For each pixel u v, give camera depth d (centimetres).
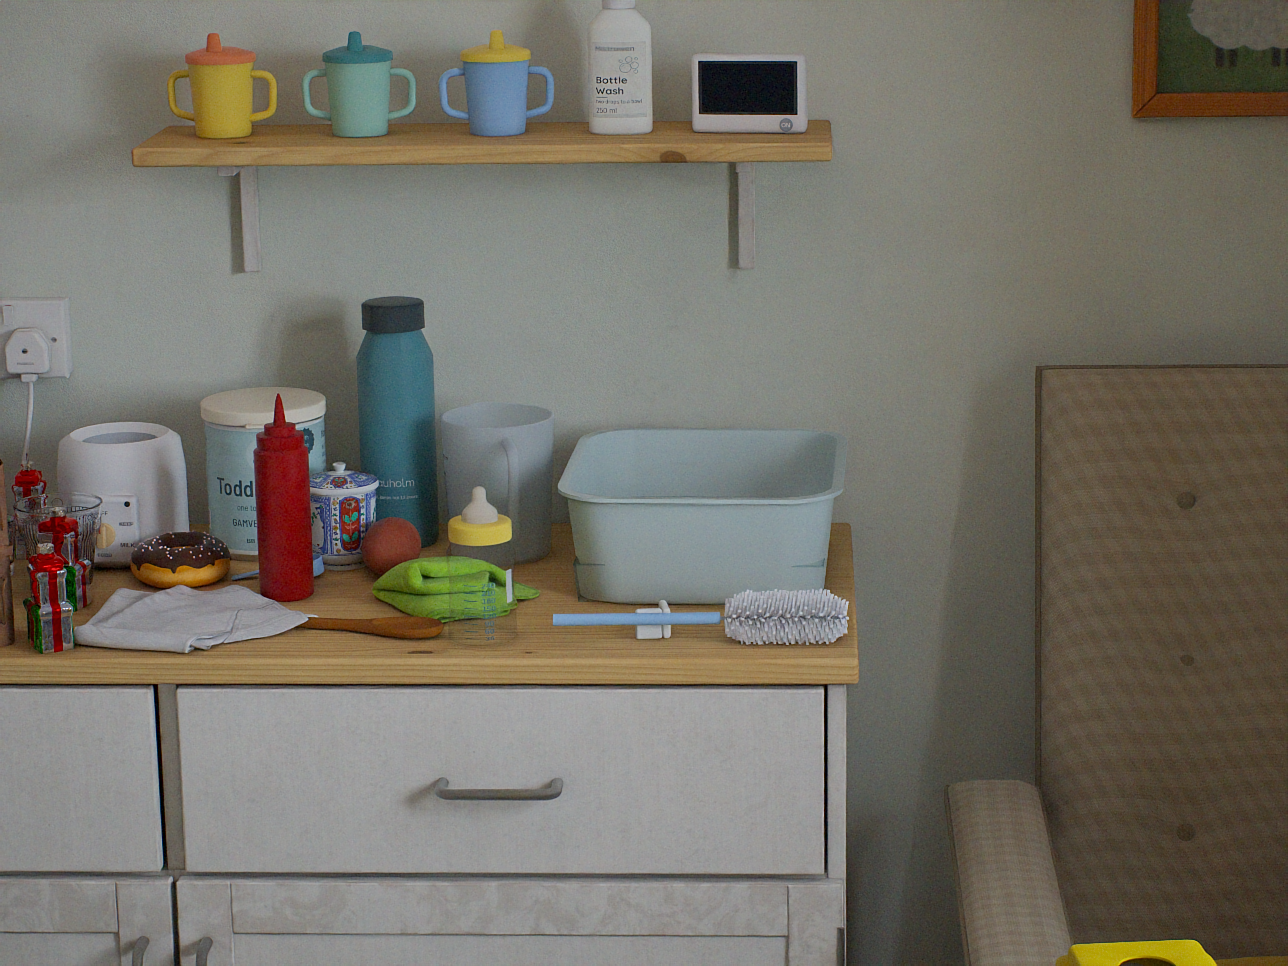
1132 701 325.7
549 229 338.1
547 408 343.0
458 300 340.5
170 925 301.5
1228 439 324.5
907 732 349.9
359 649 297.5
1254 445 324.4
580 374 341.9
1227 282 335.8
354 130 324.4
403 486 330.7
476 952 300.9
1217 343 337.4
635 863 297.9
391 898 299.6
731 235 337.3
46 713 297.2
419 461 330.9
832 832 298.0
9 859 301.1
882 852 353.5
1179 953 206.3
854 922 355.7
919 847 353.1
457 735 295.7
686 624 297.2
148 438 333.3
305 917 300.5
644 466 336.1
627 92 322.4
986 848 303.9
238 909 300.7
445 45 333.9
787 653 294.1
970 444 341.5
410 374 328.2
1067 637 326.6
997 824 310.2
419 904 299.6
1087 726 326.2
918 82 332.3
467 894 299.1
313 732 296.3
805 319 339.1
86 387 345.1
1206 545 324.9
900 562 345.2
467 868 298.9
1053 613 327.4
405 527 321.5
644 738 294.8
